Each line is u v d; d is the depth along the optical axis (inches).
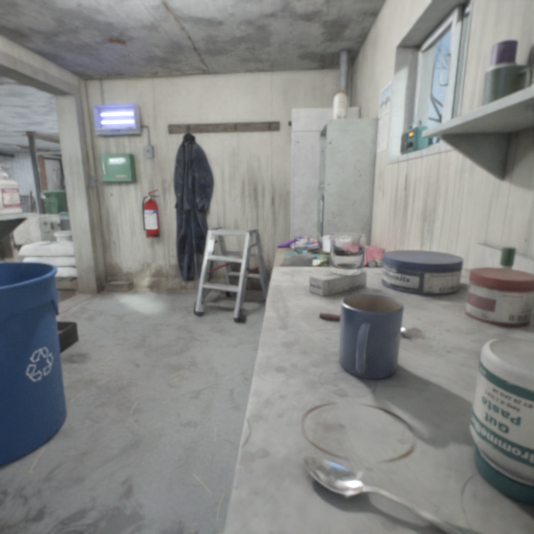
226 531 10.46
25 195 430.60
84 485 55.58
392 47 79.46
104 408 74.93
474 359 20.52
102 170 148.60
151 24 96.77
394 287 34.11
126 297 150.60
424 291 32.41
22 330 58.18
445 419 15.30
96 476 57.29
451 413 15.70
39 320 61.09
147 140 148.51
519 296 24.61
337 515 10.91
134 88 144.28
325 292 32.40
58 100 138.83
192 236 154.11
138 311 133.40
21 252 160.96
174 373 88.68
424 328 25.02
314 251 87.68
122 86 144.59
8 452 59.66
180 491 54.28
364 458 13.17
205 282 127.68
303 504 11.30
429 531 10.37
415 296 32.22
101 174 153.85
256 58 123.12
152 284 163.20
